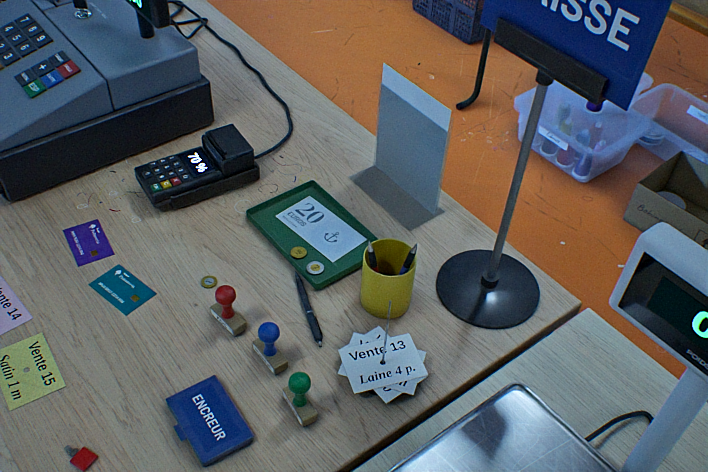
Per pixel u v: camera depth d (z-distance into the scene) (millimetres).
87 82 1161
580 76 777
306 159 1287
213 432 903
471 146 2747
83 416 926
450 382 981
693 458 917
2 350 989
